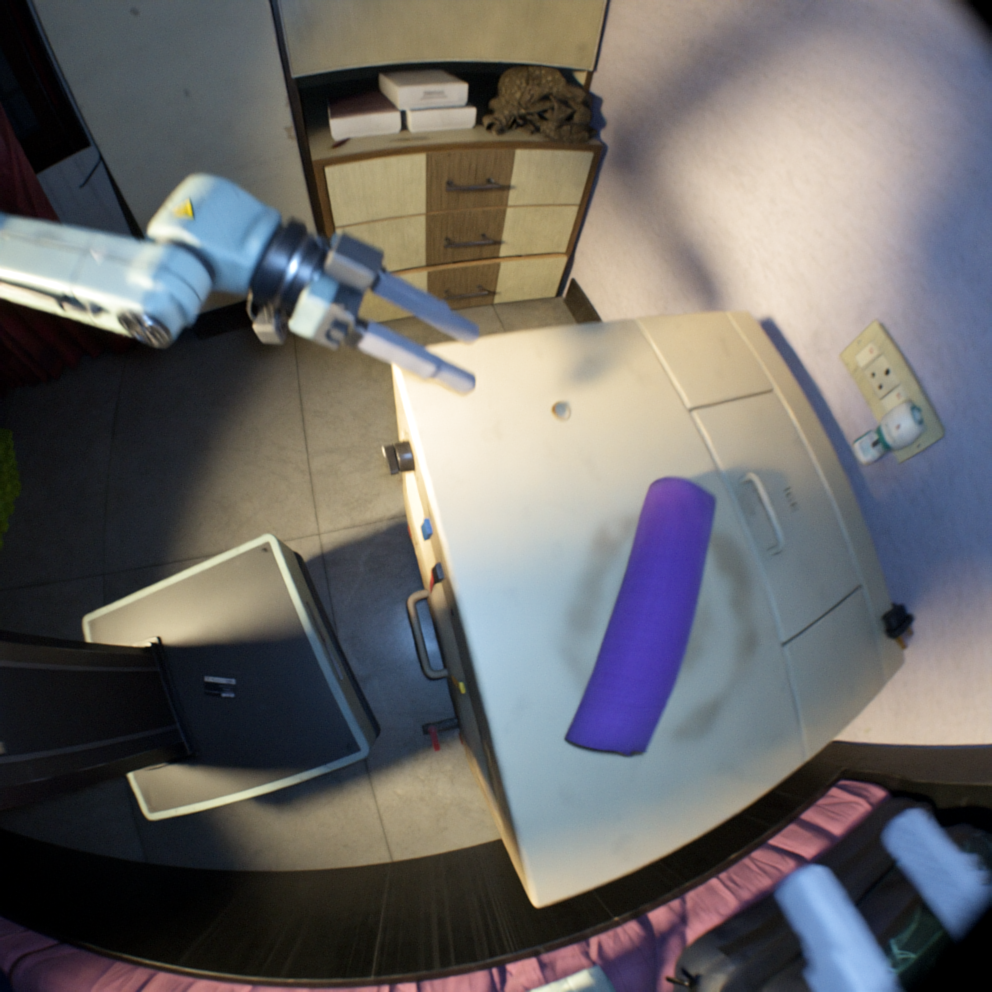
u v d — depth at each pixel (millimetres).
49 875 390
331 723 540
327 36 519
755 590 300
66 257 196
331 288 265
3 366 1010
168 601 619
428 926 366
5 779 193
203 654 583
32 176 579
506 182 810
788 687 256
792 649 271
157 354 1169
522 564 325
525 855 225
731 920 180
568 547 329
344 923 392
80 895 358
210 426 1044
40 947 185
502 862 515
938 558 252
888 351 290
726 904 224
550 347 417
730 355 415
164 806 468
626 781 244
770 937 127
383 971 273
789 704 249
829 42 166
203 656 581
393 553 894
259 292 260
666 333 427
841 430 415
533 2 481
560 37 556
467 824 644
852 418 391
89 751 319
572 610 307
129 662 491
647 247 763
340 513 935
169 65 478
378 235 893
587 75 656
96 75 429
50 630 808
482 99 849
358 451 999
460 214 879
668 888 296
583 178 813
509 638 301
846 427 405
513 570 323
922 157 146
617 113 656
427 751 716
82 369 1171
